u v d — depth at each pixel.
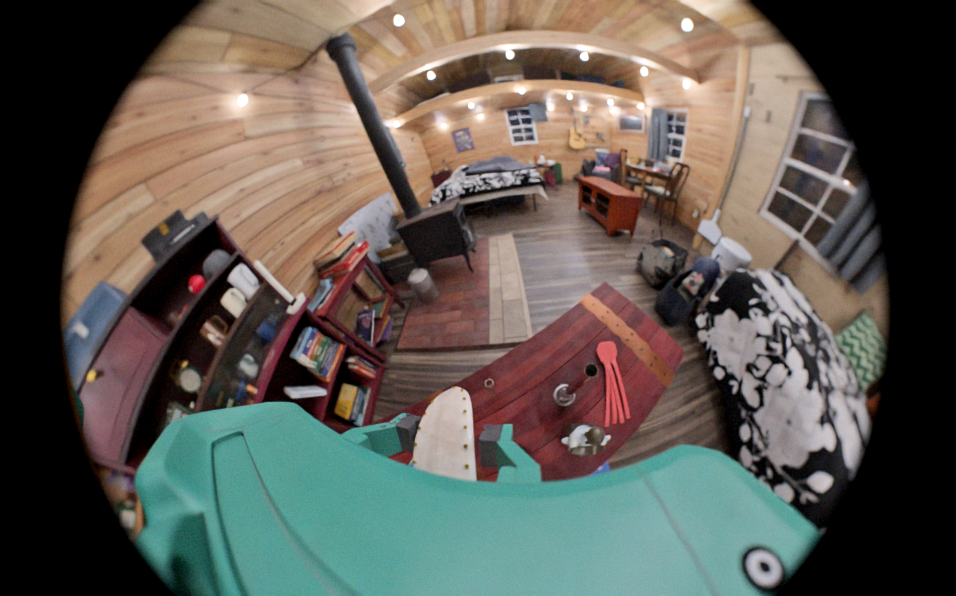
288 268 0.702
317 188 0.817
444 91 1.646
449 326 1.219
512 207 2.428
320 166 0.771
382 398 0.983
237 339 0.341
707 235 0.679
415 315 1.386
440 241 1.310
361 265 1.028
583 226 1.660
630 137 1.422
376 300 1.418
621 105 0.985
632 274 1.066
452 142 2.692
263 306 0.523
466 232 1.382
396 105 1.283
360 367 0.913
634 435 0.476
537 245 1.594
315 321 0.652
